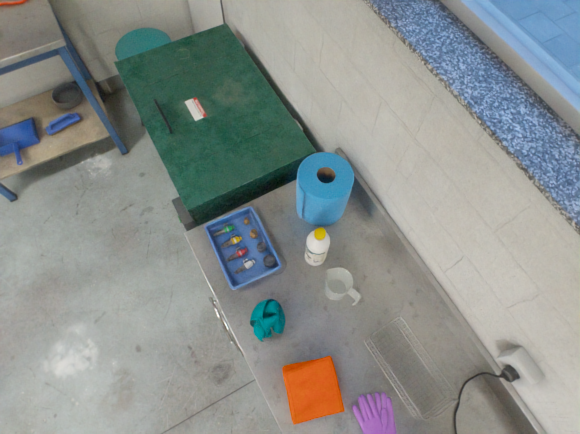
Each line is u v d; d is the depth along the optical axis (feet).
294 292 4.160
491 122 2.451
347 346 3.944
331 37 3.695
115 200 7.807
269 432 6.175
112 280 7.117
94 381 6.384
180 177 4.705
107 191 7.886
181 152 4.857
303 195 3.992
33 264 7.182
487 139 2.540
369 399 3.708
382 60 3.158
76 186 7.908
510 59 2.640
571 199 2.234
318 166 4.070
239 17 5.715
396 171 3.741
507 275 2.962
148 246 7.423
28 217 7.578
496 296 3.203
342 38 3.535
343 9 3.316
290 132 5.049
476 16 2.724
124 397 6.303
